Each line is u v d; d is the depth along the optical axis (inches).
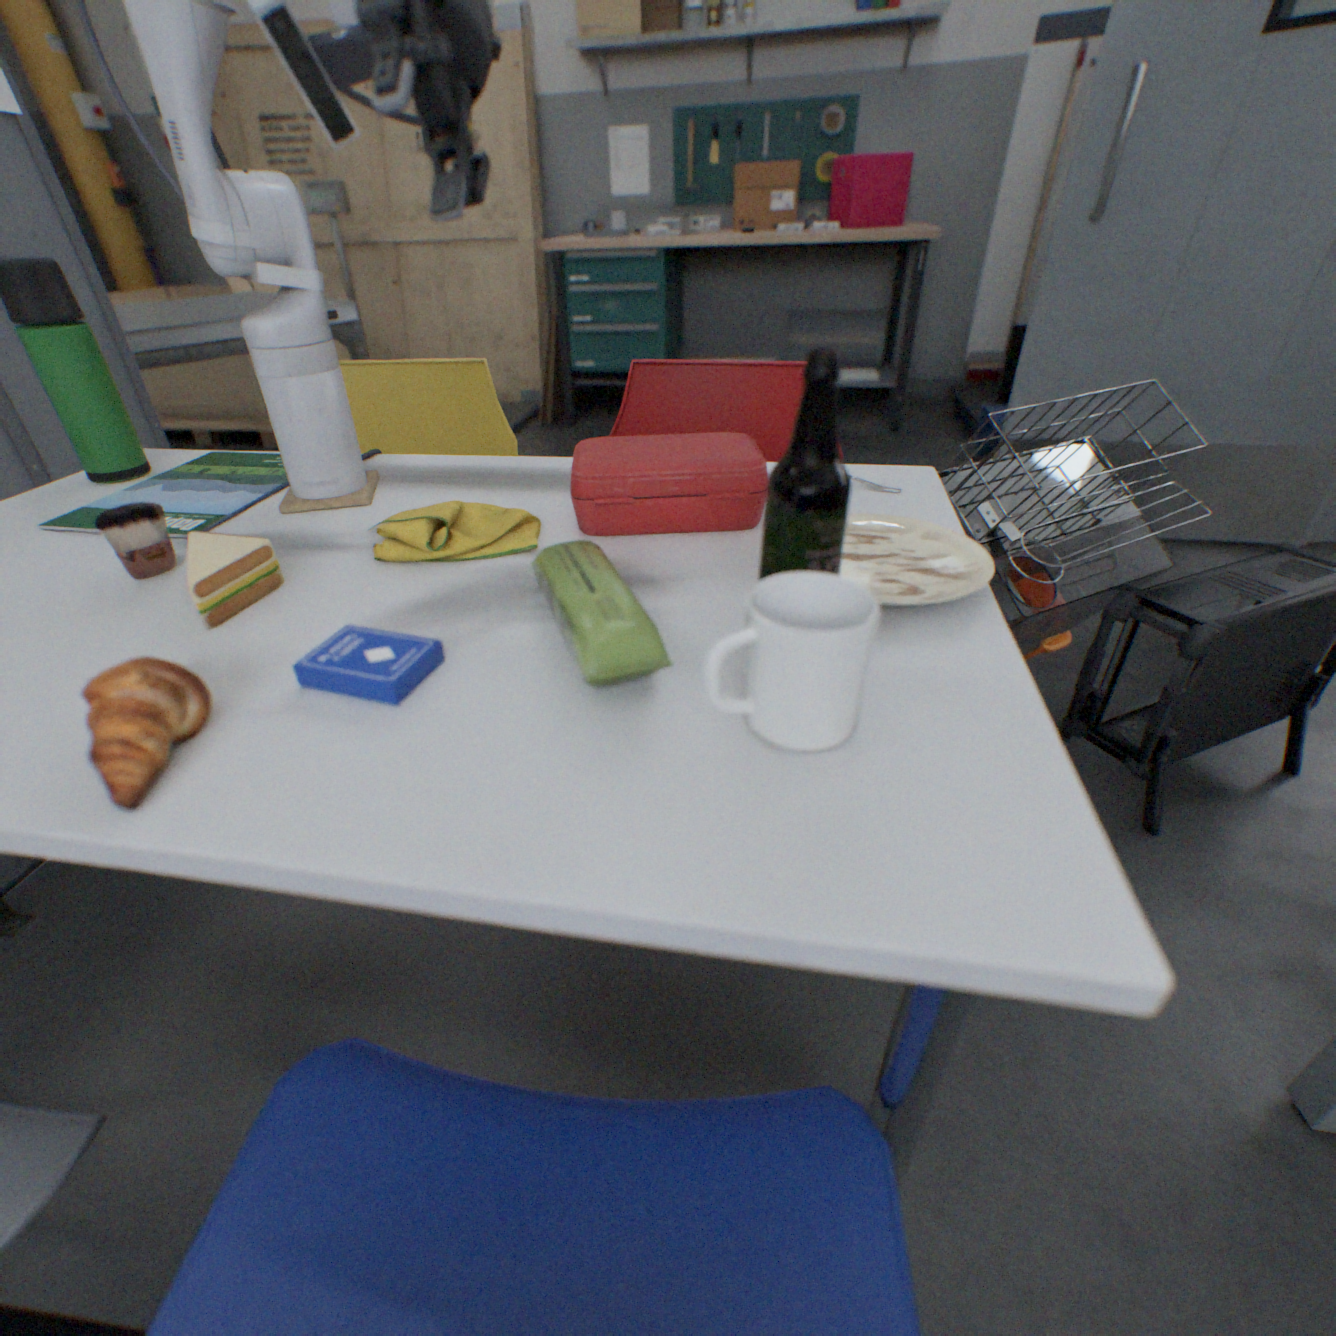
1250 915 47.74
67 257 52.12
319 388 32.43
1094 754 61.45
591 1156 21.08
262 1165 20.37
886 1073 20.27
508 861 15.91
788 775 17.92
